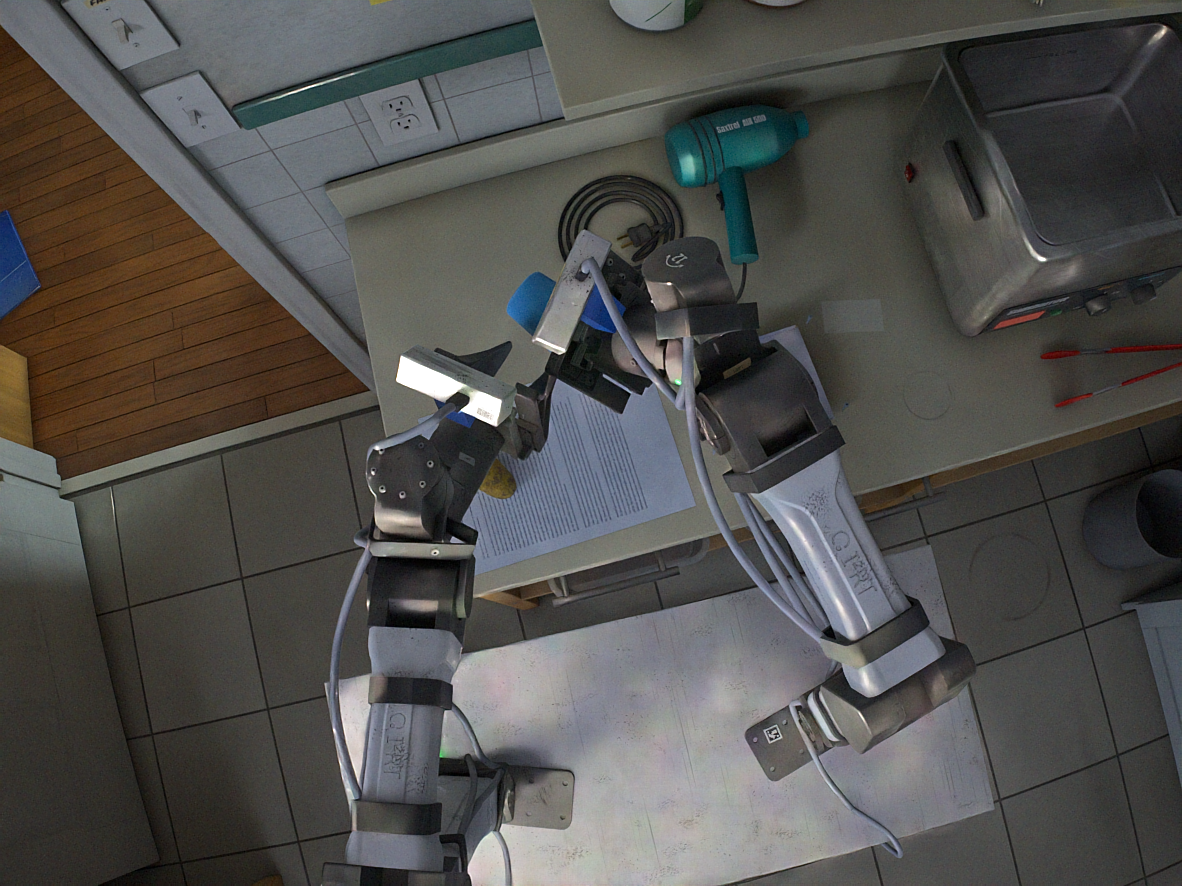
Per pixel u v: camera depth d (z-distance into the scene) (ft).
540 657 3.528
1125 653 6.224
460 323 3.808
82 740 5.782
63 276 7.205
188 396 6.920
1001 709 6.192
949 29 2.557
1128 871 5.885
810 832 3.347
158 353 7.009
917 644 1.986
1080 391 3.644
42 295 7.179
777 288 3.785
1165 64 3.139
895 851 3.406
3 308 7.134
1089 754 6.088
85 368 7.015
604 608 6.463
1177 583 6.250
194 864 6.175
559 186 3.922
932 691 2.112
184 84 2.820
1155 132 3.350
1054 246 2.841
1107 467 6.515
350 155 3.562
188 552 6.663
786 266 3.804
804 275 3.793
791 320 3.754
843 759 3.399
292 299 4.581
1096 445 6.553
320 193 3.767
